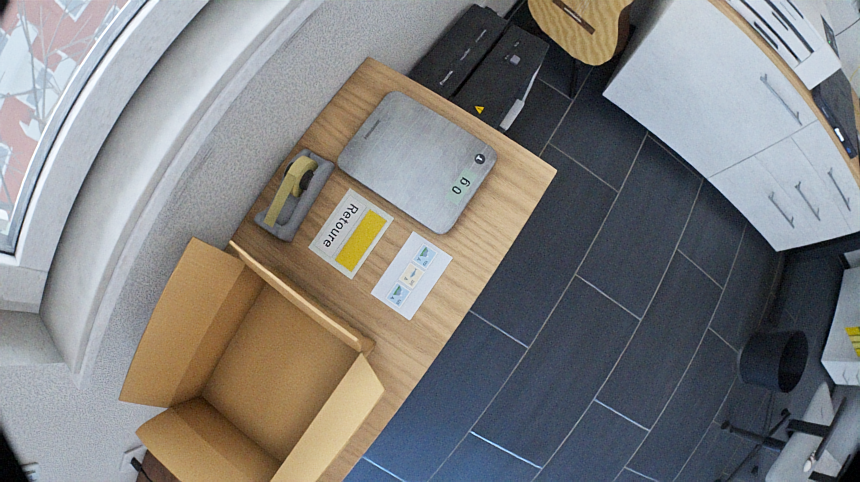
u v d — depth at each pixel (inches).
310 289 24.99
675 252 50.03
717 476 43.11
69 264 13.30
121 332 17.51
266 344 24.16
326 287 25.02
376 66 27.73
